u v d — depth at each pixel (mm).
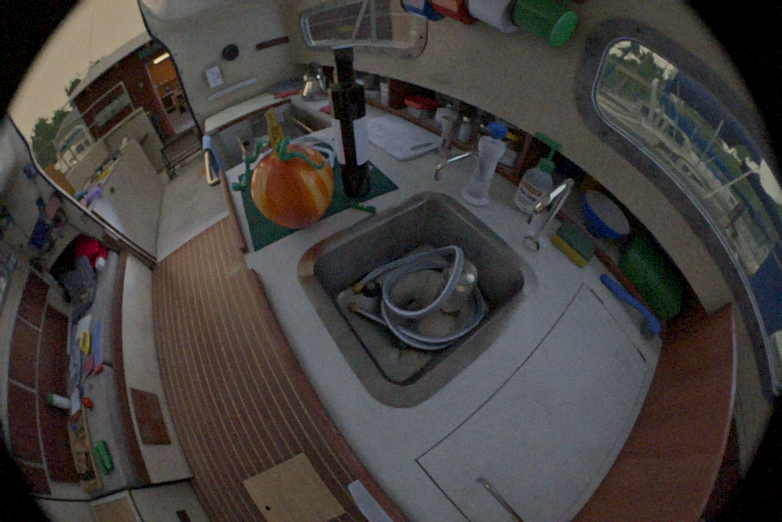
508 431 250
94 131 1819
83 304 742
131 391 720
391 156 558
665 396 181
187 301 1341
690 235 175
